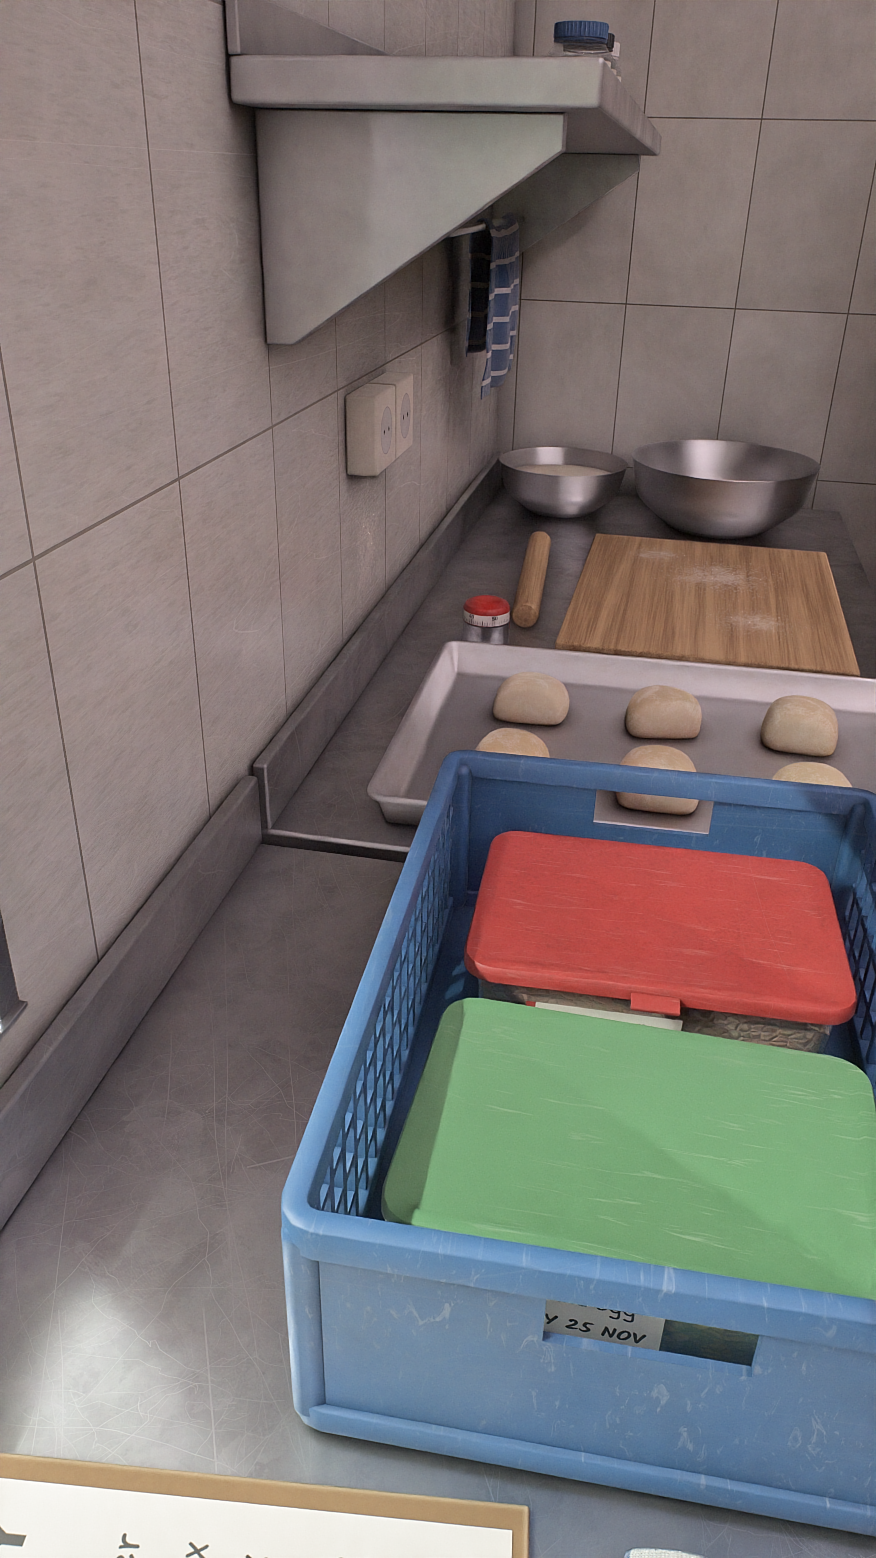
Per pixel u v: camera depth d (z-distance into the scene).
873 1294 0.494
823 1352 0.451
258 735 1.023
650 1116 0.586
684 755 1.091
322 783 1.117
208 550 0.858
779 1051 0.629
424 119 0.819
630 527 1.982
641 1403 0.487
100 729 0.720
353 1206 0.614
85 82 0.614
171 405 0.766
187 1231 0.639
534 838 0.829
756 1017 0.690
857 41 1.793
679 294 2.021
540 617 1.560
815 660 1.376
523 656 1.351
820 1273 0.503
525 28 1.878
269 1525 0.497
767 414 2.086
